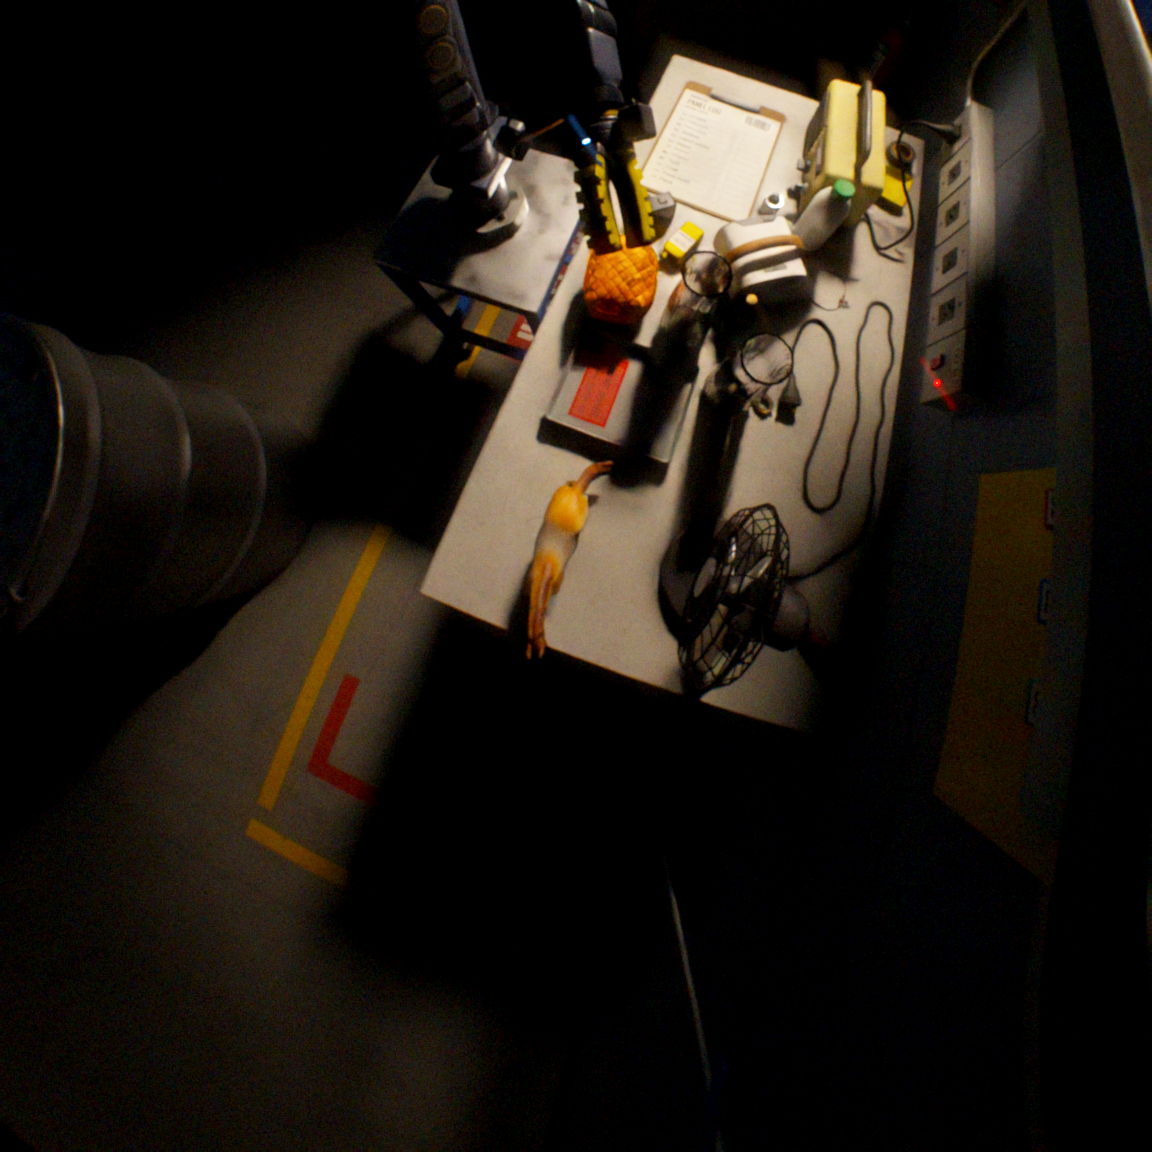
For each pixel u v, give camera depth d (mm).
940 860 354
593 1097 684
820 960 406
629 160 398
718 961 560
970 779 367
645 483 684
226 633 1193
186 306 1565
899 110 1302
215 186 1771
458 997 894
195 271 1621
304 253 1695
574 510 549
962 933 297
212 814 990
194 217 1707
